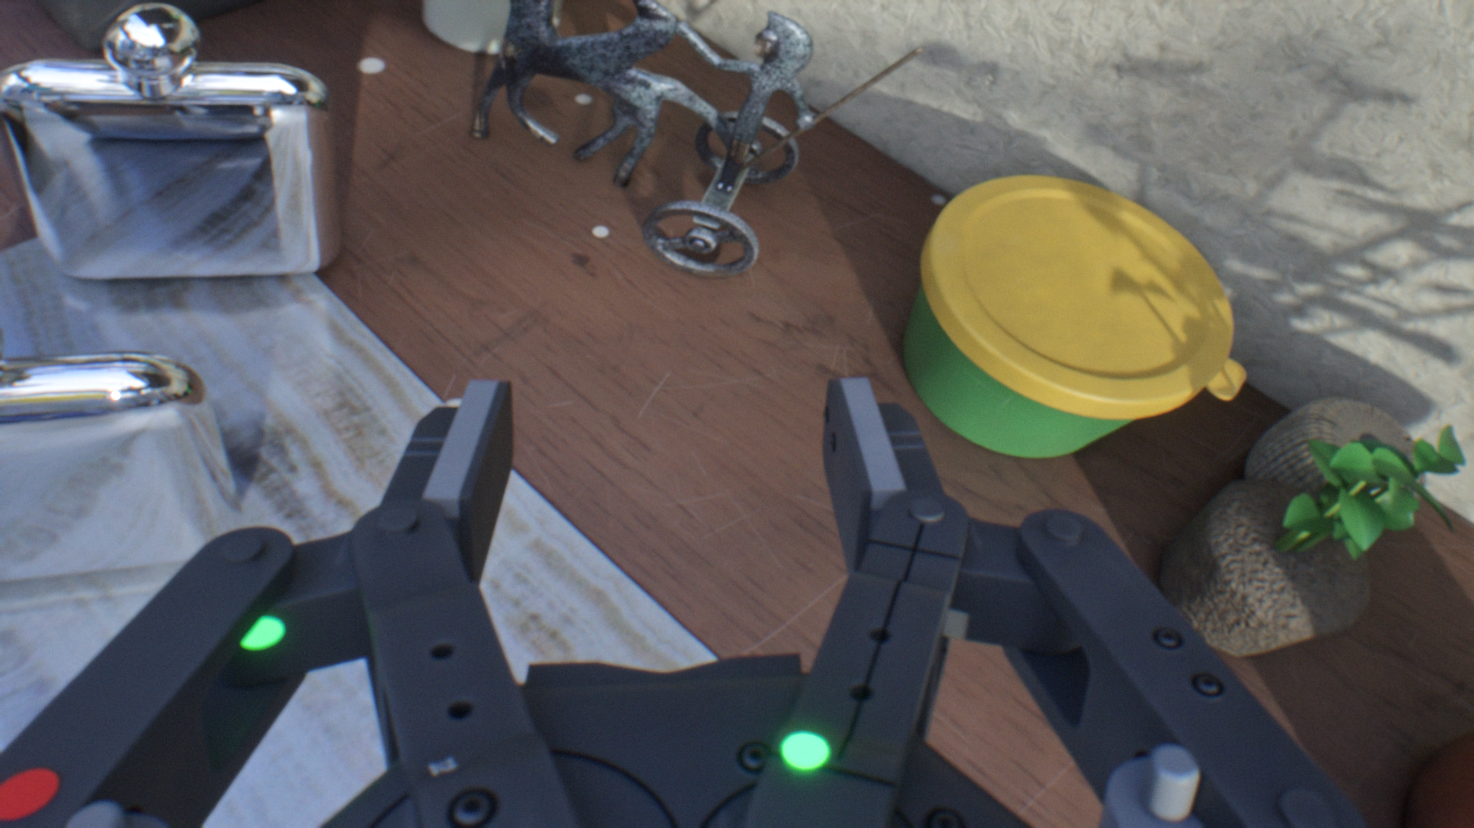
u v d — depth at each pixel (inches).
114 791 3.46
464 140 17.03
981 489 13.55
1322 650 12.43
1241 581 11.24
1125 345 13.03
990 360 12.47
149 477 8.54
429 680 3.84
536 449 12.56
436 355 13.38
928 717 4.63
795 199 17.74
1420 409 14.90
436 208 15.60
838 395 6.75
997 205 14.89
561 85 18.87
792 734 3.61
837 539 12.45
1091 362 12.65
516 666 10.24
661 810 3.52
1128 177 16.63
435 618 4.19
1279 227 15.26
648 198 16.92
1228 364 13.29
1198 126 15.48
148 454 8.28
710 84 19.96
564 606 10.91
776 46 14.00
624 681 4.19
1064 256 14.26
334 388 12.52
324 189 12.64
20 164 11.01
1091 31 16.01
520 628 10.59
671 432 13.25
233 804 8.56
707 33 21.68
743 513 12.47
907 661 4.11
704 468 12.90
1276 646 11.44
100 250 12.18
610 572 11.37
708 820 3.48
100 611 9.64
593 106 18.58
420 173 16.14
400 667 3.90
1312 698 11.84
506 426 6.61
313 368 12.69
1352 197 14.35
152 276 12.86
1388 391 15.13
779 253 16.55
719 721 3.96
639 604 11.13
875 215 17.86
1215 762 3.78
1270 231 15.39
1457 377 14.34
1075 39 16.24
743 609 11.40
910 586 4.61
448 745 3.53
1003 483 13.70
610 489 12.34
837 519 6.44
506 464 6.61
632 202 16.76
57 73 10.49
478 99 17.98
